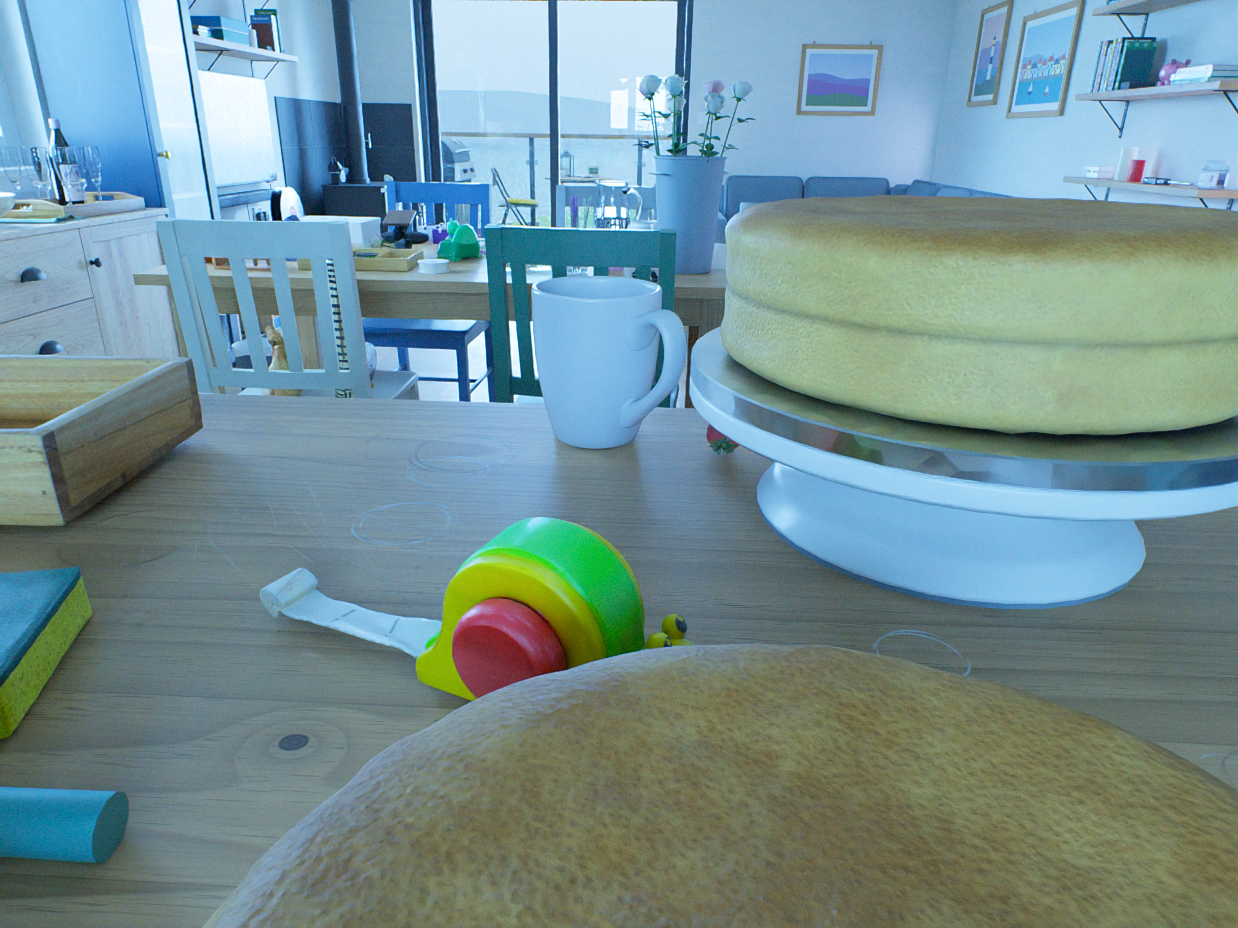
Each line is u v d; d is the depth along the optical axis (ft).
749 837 0.455
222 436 1.813
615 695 0.556
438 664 0.970
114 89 10.321
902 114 19.304
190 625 1.124
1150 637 1.132
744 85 6.994
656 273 7.352
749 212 1.306
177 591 1.206
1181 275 0.939
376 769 0.497
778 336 1.186
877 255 1.025
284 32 17.009
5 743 0.905
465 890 0.417
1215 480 0.994
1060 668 1.062
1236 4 9.420
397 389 7.230
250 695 0.987
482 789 0.476
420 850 0.434
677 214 7.128
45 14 10.046
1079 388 0.988
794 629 1.137
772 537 1.397
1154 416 1.000
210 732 0.926
